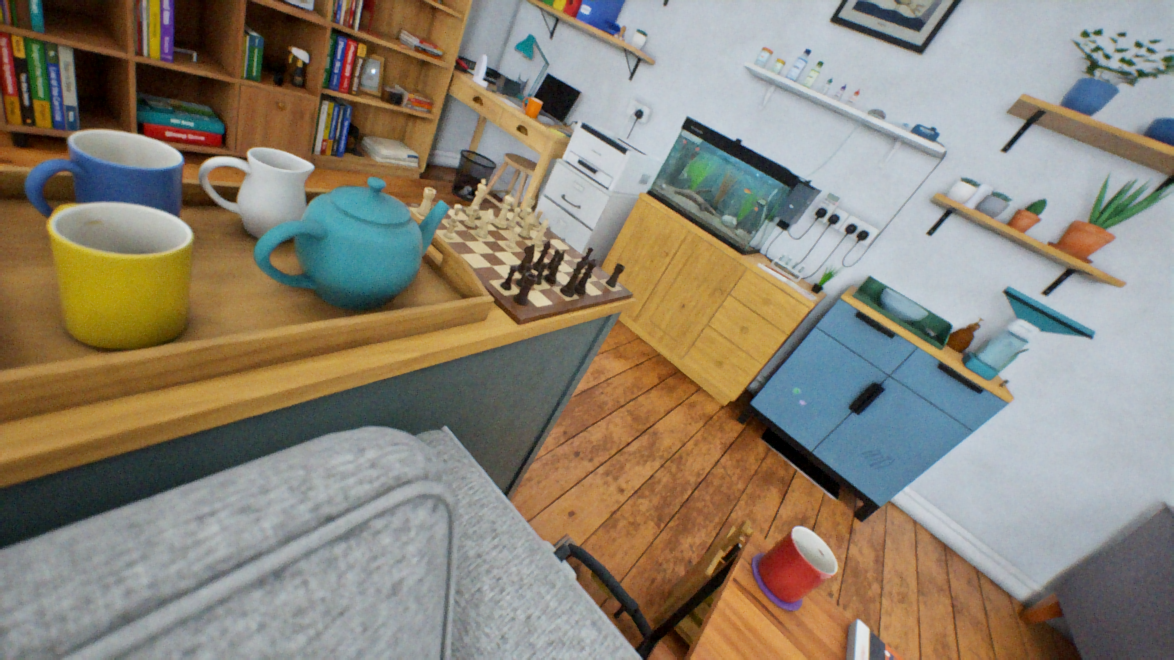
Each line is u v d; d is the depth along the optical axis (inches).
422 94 114.18
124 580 7.42
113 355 13.21
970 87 75.34
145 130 74.31
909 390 73.08
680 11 100.92
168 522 8.43
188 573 7.94
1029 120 70.88
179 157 18.47
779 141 93.27
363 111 112.44
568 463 61.63
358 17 89.87
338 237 18.57
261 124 84.55
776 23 90.38
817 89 88.01
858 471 79.23
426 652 11.84
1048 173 71.60
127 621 7.24
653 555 55.26
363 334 19.60
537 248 36.98
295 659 8.45
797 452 90.48
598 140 95.01
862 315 74.45
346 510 10.09
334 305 20.92
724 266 87.09
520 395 35.18
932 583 74.82
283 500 9.48
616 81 112.53
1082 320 71.86
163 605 7.59
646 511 60.63
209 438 16.47
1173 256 65.56
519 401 35.80
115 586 7.31
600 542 53.50
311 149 93.77
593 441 67.44
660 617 47.16
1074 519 75.91
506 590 19.38
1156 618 57.81
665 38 103.79
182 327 16.01
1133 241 67.55
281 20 90.29
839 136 87.07
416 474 11.62
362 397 21.34
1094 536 74.80
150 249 15.77
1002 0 71.68
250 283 19.76
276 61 93.84
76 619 6.89
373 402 22.19
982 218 69.74
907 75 79.82
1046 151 71.37
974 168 76.56
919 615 67.10
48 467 12.32
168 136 76.91
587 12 103.28
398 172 118.15
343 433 12.16
